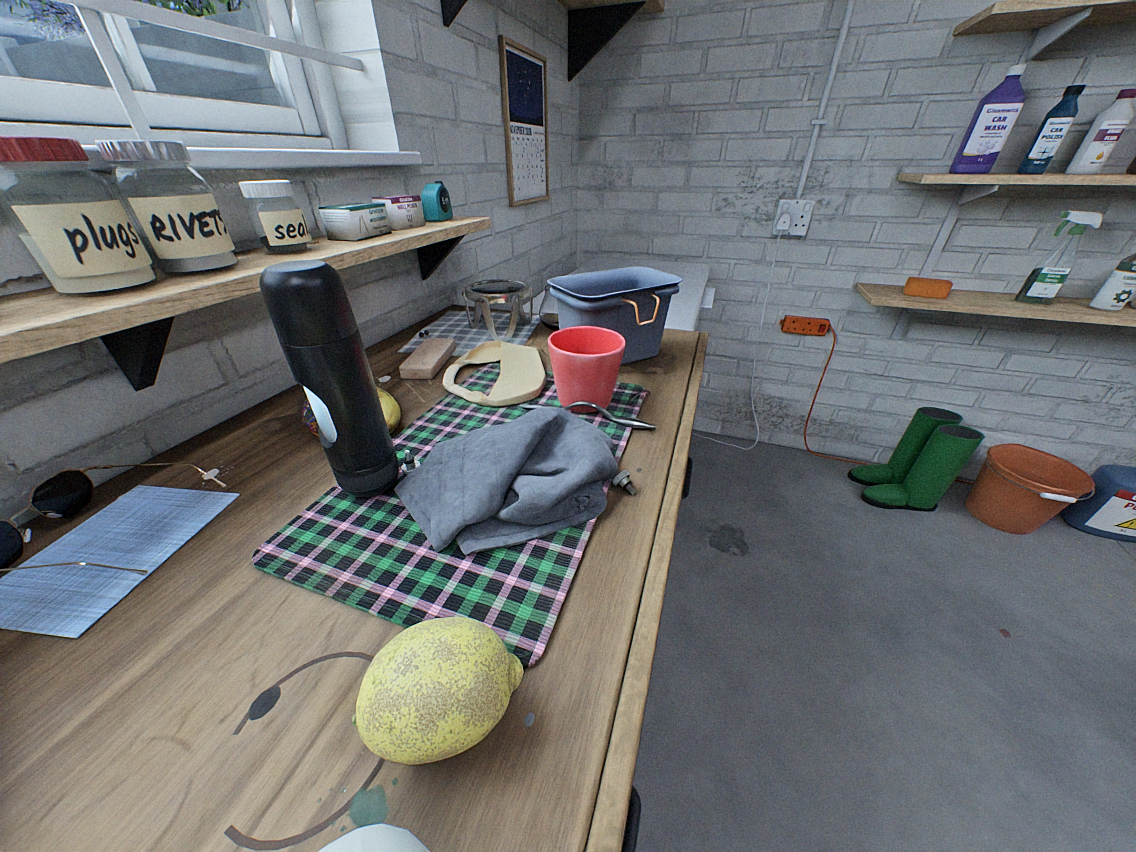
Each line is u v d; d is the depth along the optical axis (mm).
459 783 239
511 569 359
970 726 1028
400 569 359
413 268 890
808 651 1187
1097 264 1329
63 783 241
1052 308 1287
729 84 1405
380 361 745
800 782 938
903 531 1565
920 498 1609
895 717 1046
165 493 448
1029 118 1218
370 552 375
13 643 311
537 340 826
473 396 602
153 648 307
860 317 1634
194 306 399
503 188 1178
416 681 222
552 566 361
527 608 327
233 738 259
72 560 373
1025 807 900
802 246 1576
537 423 466
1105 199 1251
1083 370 1482
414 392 644
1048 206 1299
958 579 1386
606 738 258
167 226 406
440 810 229
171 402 520
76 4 418
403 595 338
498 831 222
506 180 1185
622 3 1288
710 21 1341
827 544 1515
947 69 1223
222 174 526
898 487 1649
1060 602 1312
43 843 219
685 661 1166
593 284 713
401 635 252
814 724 1034
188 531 401
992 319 1495
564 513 400
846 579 1389
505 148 1145
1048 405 1573
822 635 1227
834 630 1239
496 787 238
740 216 1594
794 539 1536
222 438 540
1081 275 1355
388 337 846
